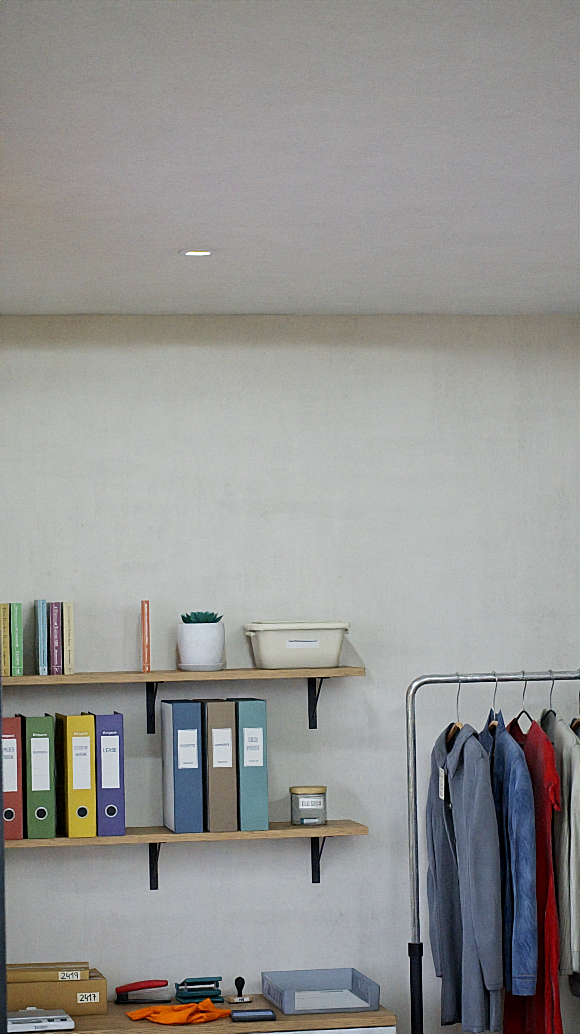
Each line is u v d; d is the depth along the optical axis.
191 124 4.281
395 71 3.877
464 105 4.161
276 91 4.013
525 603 7.344
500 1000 6.819
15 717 6.835
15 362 7.113
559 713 6.998
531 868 6.796
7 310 7.003
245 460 7.216
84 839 6.865
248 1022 6.681
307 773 7.219
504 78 3.947
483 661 7.317
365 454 7.276
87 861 7.104
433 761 7.184
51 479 7.120
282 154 4.593
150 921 7.129
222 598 7.193
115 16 3.471
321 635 7.032
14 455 7.104
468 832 6.790
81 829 6.855
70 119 4.215
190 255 5.900
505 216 5.415
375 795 7.251
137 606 7.151
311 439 7.251
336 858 7.226
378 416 7.286
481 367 7.343
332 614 7.246
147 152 4.544
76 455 7.134
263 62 3.792
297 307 7.071
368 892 7.239
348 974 7.154
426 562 7.297
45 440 7.120
